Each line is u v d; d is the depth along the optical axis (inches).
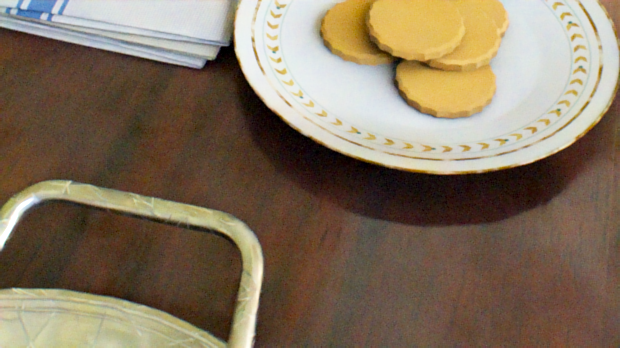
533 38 22.98
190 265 18.34
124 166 20.01
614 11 24.29
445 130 20.70
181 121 20.98
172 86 21.73
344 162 20.34
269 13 22.78
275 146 20.58
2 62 22.05
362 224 19.21
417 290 18.16
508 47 22.72
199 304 17.75
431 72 21.61
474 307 17.95
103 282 17.99
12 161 19.98
